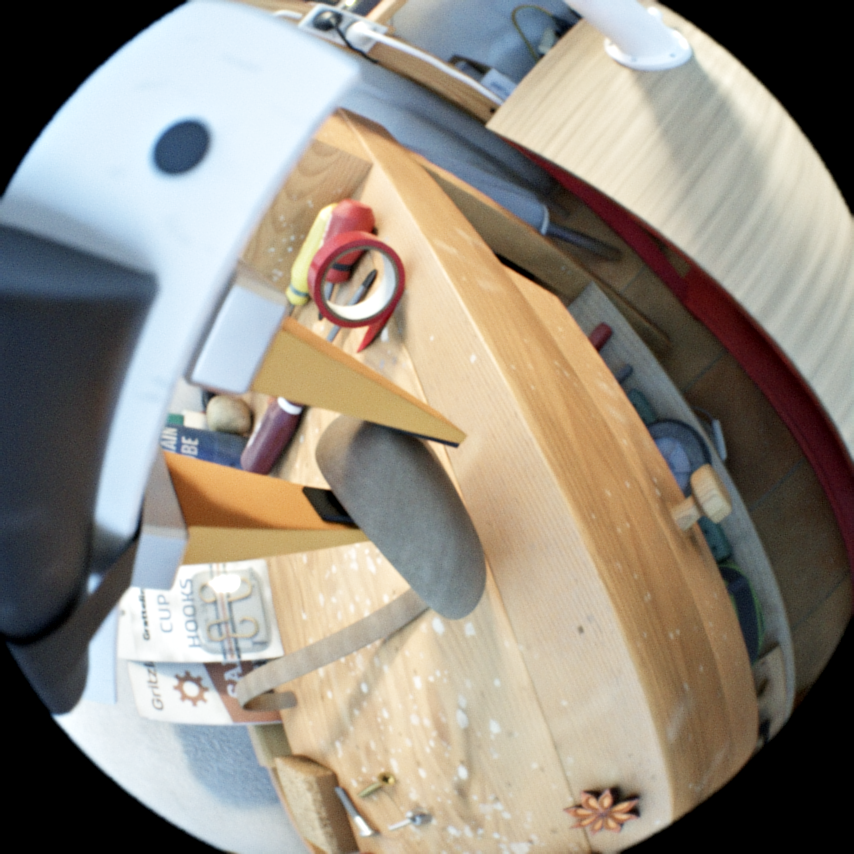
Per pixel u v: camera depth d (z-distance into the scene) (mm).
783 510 644
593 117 335
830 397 162
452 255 265
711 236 242
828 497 469
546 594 153
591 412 231
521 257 621
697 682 130
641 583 152
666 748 95
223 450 401
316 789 222
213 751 350
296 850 272
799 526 599
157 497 73
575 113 354
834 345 159
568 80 362
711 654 151
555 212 1286
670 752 94
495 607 171
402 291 263
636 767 98
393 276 258
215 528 79
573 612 142
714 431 739
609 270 1107
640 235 631
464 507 137
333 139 336
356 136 399
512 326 241
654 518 198
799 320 185
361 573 251
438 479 120
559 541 154
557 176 514
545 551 158
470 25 775
